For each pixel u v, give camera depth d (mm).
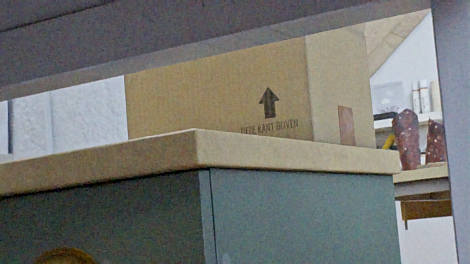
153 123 1126
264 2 537
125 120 1860
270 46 1047
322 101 1047
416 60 6683
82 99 1864
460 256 470
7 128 1928
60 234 859
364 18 533
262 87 1050
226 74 1075
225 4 550
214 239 790
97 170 813
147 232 806
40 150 1873
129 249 815
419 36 6679
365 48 1202
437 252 6536
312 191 977
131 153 794
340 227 1032
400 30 6547
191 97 1099
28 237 881
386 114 6510
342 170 1030
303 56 1025
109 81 1863
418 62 6675
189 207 783
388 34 6455
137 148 791
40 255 871
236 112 1066
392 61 6782
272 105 1042
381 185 1166
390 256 1163
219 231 796
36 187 852
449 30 479
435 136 3452
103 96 1860
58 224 861
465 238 469
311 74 1028
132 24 586
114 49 592
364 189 1112
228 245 807
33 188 854
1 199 927
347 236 1047
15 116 1929
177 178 791
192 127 1097
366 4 504
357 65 1166
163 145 776
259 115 1050
